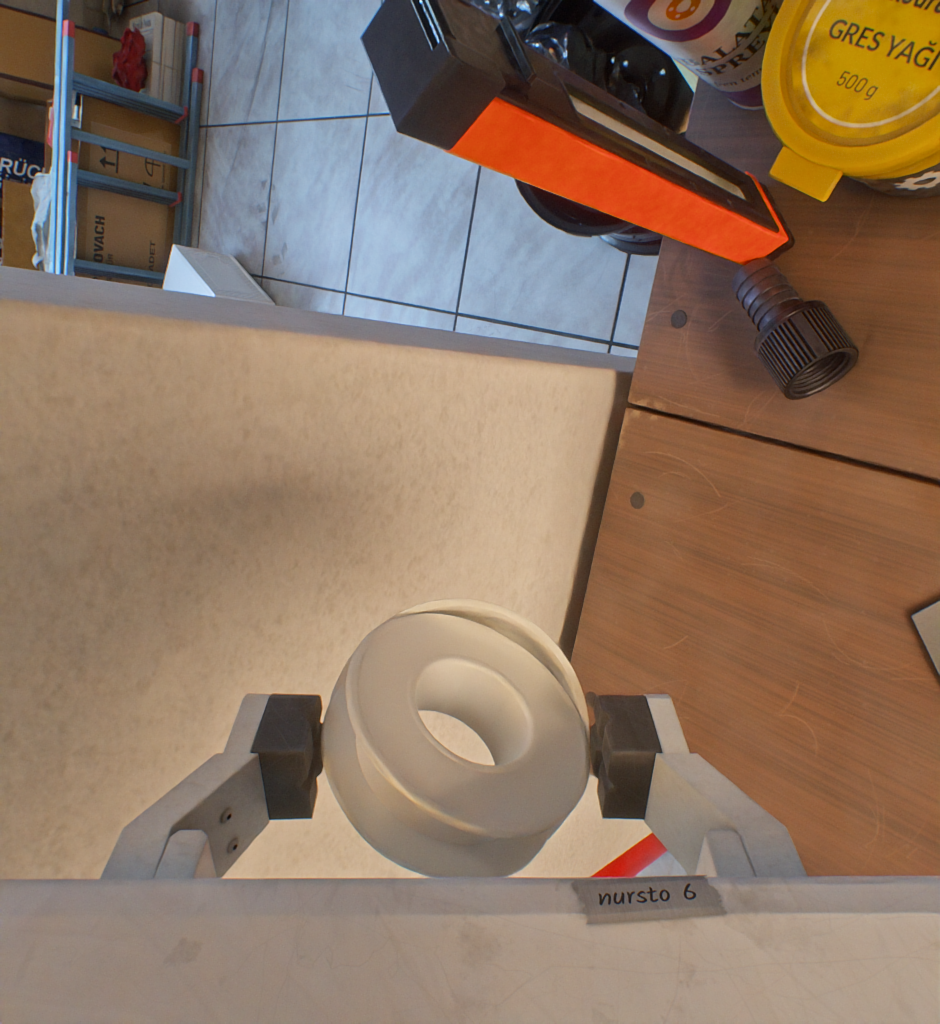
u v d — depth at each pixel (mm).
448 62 228
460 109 245
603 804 144
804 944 97
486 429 457
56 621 305
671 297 487
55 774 324
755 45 379
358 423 386
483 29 251
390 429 402
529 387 474
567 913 100
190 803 124
